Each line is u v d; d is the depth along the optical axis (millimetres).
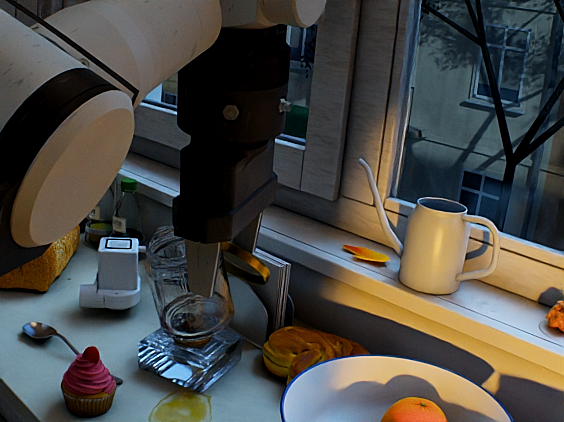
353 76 986
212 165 493
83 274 1081
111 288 942
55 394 740
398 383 742
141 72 341
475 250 884
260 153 513
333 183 1021
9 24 255
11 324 886
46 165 230
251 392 795
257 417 745
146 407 740
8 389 741
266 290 906
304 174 1060
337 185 1027
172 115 1278
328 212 1062
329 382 723
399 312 870
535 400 742
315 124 1028
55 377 774
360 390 739
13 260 262
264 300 912
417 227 820
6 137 229
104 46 319
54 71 243
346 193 1031
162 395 768
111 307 932
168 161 1341
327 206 1062
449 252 810
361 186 1008
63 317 927
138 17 345
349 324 936
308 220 1081
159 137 1318
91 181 275
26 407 708
